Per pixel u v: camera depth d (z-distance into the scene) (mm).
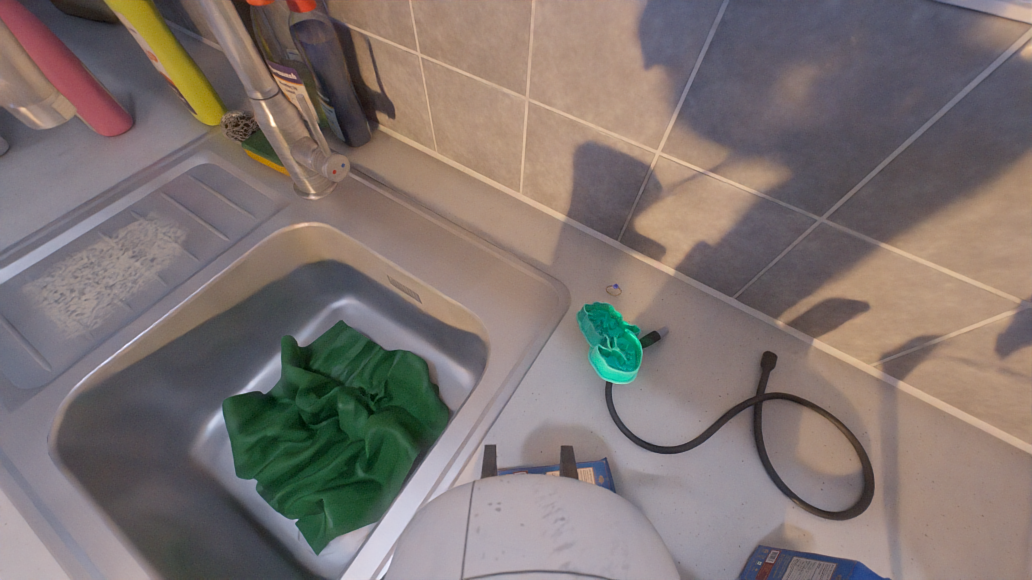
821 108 264
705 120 313
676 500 335
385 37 447
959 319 316
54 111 203
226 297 460
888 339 367
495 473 122
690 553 315
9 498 319
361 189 519
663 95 318
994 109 220
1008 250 264
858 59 236
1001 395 344
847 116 260
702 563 312
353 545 449
